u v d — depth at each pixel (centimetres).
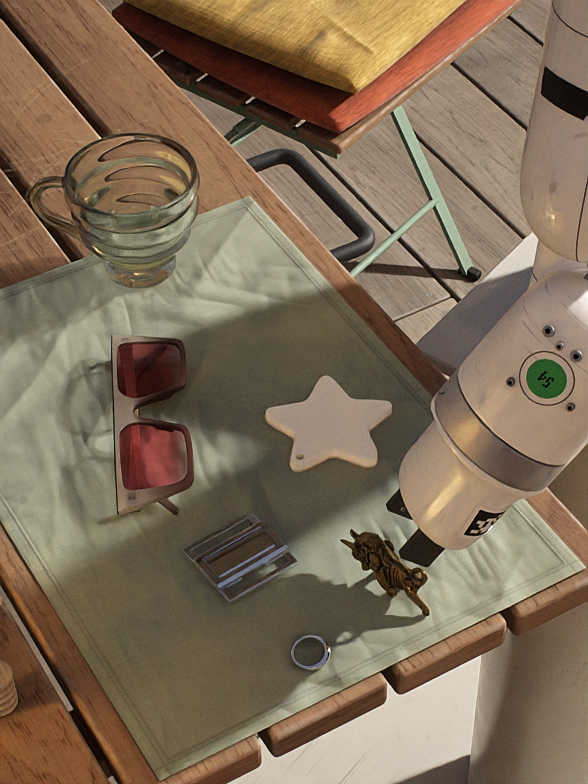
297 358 111.6
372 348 112.2
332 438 105.7
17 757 90.8
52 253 119.4
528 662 145.2
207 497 103.3
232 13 175.0
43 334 113.5
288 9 174.9
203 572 98.9
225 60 177.1
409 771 173.7
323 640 95.0
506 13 189.4
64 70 134.8
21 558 100.3
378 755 175.1
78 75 134.3
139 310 115.0
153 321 114.2
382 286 226.9
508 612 97.9
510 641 145.5
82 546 100.8
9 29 139.0
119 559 100.0
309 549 100.4
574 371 85.6
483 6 183.6
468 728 177.2
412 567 99.4
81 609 97.5
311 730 92.9
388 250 231.9
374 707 94.9
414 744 176.0
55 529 101.7
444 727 177.3
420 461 92.9
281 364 111.2
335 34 171.9
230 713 92.5
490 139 248.9
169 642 95.8
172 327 113.8
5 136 128.9
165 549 100.5
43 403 109.0
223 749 91.0
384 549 96.5
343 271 117.8
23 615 98.1
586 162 81.8
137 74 134.3
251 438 106.7
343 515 102.2
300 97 172.7
